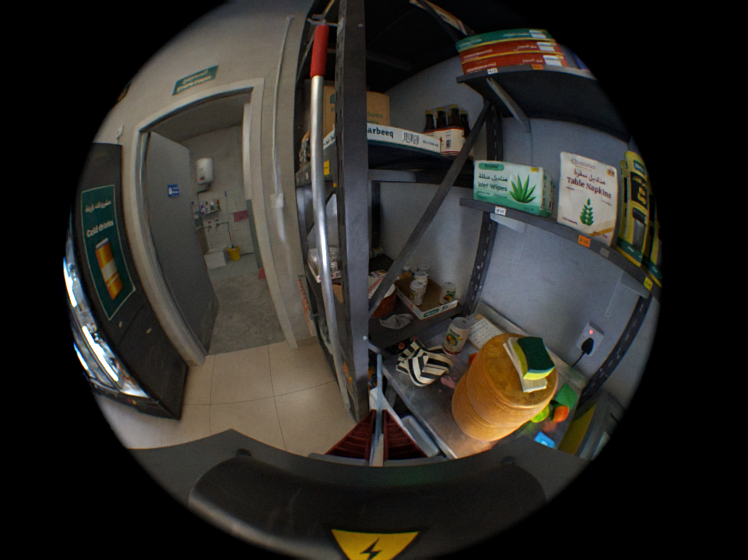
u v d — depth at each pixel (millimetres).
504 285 594
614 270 161
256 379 1173
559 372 307
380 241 1450
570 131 184
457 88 486
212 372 1117
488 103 369
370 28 301
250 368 1261
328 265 361
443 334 583
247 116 1955
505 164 288
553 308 398
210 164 2485
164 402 499
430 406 355
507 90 228
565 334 342
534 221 251
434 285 915
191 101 454
